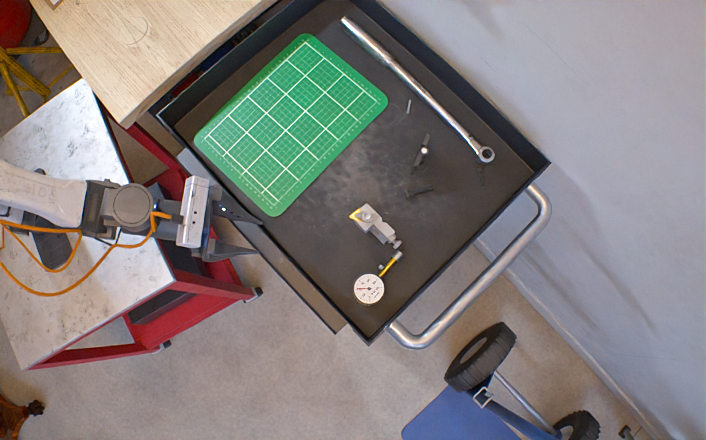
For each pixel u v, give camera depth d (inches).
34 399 63.74
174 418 63.88
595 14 22.03
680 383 43.53
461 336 66.01
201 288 41.53
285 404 64.42
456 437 63.48
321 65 37.09
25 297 33.78
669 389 47.05
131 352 53.01
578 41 24.64
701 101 19.92
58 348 33.23
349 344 65.81
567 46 25.69
